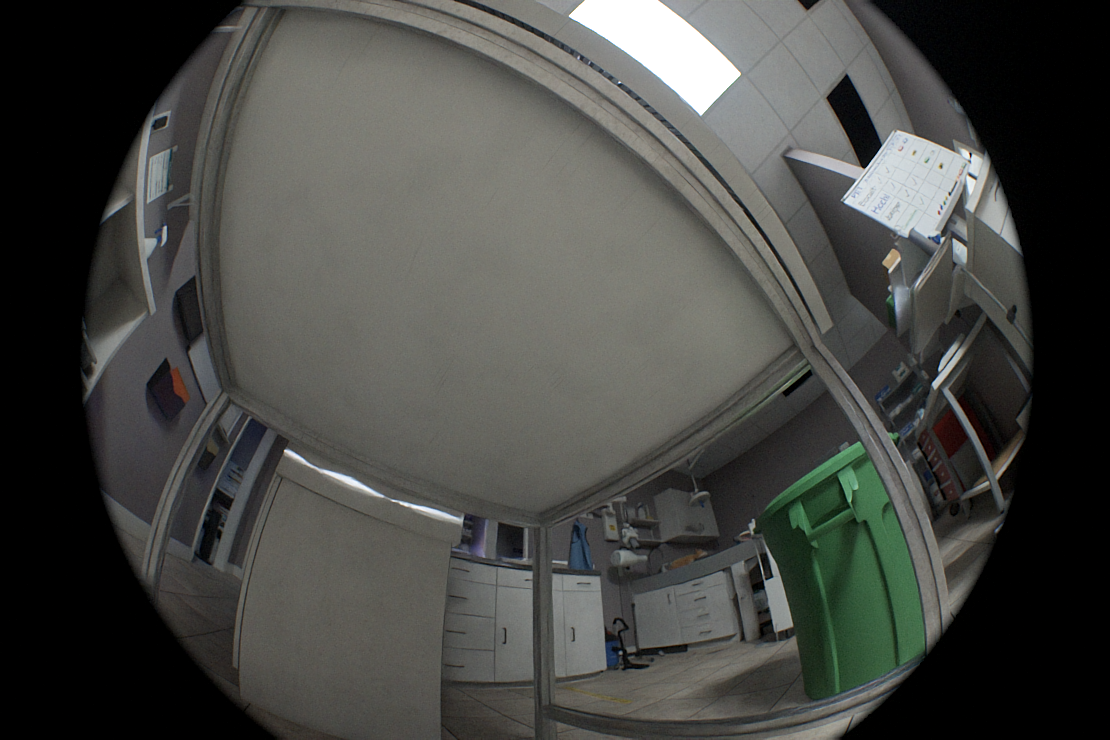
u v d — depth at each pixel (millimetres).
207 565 968
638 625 2241
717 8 898
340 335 436
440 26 151
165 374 616
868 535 378
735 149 1694
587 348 471
